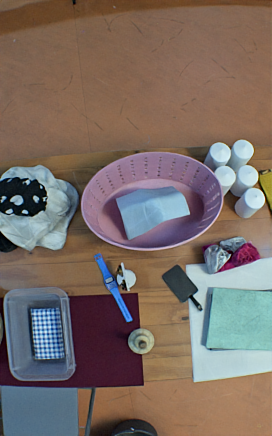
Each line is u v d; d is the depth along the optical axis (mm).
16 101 2196
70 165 1285
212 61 2261
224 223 1239
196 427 1771
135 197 1142
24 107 2185
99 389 1822
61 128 2147
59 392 1396
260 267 1205
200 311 1163
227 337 1123
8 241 1151
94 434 1762
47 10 2382
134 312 1174
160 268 1206
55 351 1100
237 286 1192
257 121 2161
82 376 1126
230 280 1196
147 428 1622
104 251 1219
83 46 2290
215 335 1126
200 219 1230
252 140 2131
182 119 2159
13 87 2221
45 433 1352
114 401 1807
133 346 1131
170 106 2179
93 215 1194
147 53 2272
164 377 1128
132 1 2393
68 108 2178
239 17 2365
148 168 1202
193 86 2213
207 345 1119
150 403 1805
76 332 1159
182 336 1157
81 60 2262
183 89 2207
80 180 1273
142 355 1144
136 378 1123
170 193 1139
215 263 1107
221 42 2302
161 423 1778
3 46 2307
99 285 1194
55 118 2163
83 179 1274
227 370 1125
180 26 2332
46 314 1126
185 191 1257
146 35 2310
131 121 2155
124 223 1155
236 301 1148
